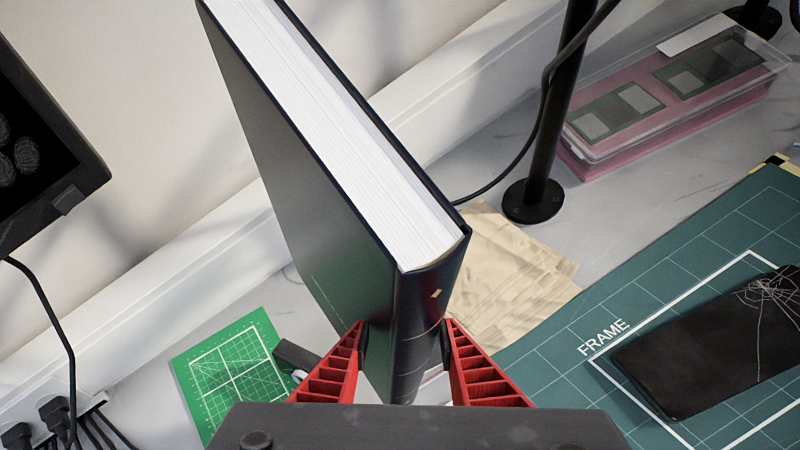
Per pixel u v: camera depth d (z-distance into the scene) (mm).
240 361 523
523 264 448
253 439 80
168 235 517
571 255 450
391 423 82
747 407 361
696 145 450
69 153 293
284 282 546
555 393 408
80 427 564
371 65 477
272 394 495
